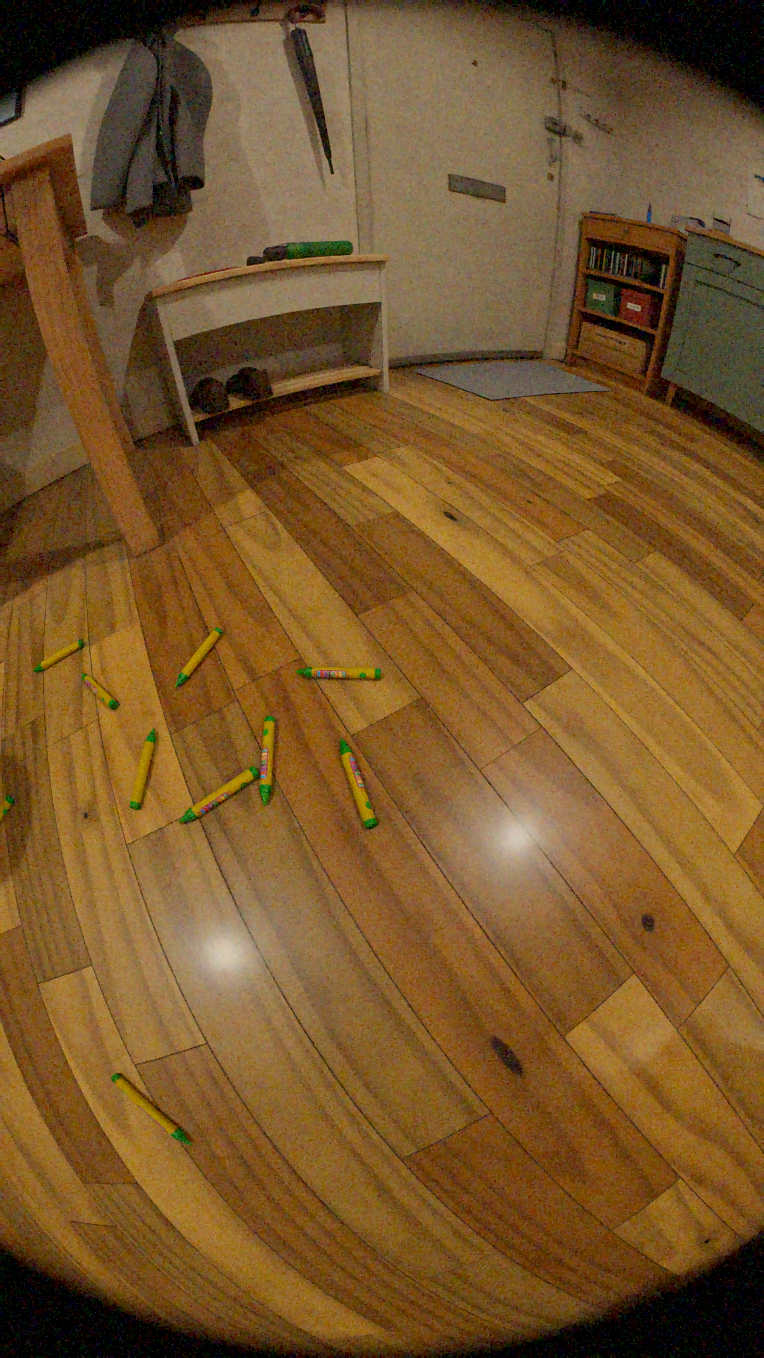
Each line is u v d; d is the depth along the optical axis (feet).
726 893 0.994
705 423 3.915
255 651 1.687
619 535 2.128
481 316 4.149
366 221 2.604
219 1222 0.395
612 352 4.425
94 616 1.880
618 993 0.878
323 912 1.103
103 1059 0.750
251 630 1.757
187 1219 0.376
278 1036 0.874
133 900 1.099
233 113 1.029
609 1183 0.434
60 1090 0.626
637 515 2.272
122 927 1.041
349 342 3.596
